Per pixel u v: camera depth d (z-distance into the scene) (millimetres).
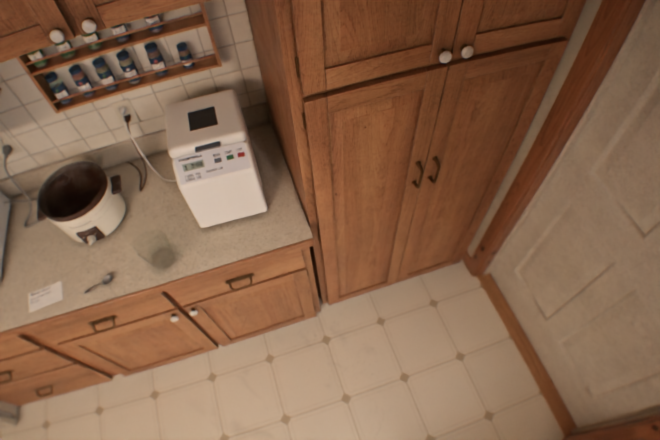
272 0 752
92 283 1318
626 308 1305
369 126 1073
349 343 2064
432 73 985
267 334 2115
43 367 1570
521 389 1882
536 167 1430
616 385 1444
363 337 2077
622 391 1403
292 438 1834
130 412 1928
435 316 2114
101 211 1316
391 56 905
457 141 1254
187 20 1223
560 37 1040
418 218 1593
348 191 1290
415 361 1995
